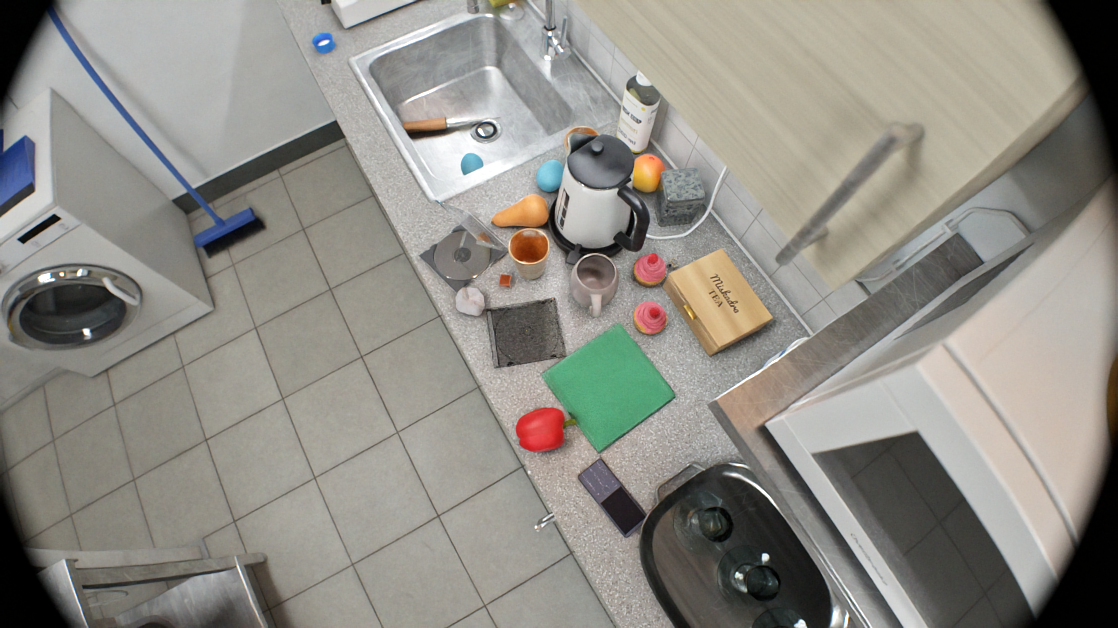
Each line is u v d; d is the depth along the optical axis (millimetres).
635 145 1104
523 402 930
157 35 1472
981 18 223
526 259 1033
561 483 877
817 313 938
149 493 1692
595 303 911
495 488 1724
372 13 1296
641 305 959
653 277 983
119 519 1651
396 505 1700
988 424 288
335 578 1607
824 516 515
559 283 1022
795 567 819
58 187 1233
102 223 1404
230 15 1564
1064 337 307
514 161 1132
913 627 437
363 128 1173
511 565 1631
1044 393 292
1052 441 280
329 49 1268
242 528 1659
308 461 1753
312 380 1864
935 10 244
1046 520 263
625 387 930
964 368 304
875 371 388
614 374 941
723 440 905
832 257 419
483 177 1115
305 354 1902
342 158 2250
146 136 1583
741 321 925
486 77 1458
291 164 2239
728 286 952
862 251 385
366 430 1796
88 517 1646
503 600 1590
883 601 480
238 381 1859
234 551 1629
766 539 838
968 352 304
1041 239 396
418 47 1305
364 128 1173
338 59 1262
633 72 1087
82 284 1413
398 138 1157
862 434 388
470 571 1623
